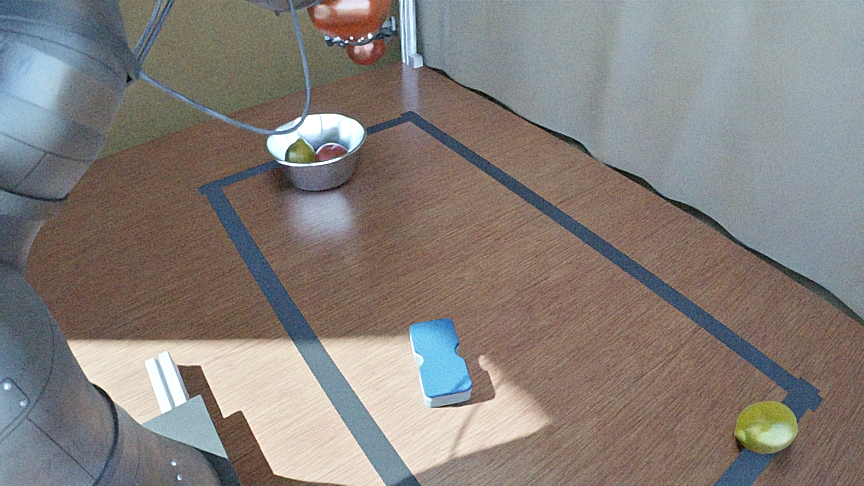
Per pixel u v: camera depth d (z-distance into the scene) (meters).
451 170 1.216
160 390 0.713
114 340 0.830
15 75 0.273
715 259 0.977
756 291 0.910
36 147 0.297
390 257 0.988
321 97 1.532
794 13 0.749
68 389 0.330
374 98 1.519
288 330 0.852
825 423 0.696
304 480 0.657
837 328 0.835
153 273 0.957
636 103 1.104
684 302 0.892
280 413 0.734
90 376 0.772
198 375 0.781
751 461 0.660
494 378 0.780
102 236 1.044
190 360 0.803
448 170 1.216
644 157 1.159
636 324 0.857
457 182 1.178
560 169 1.219
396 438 0.706
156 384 0.720
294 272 0.958
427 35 1.640
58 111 0.299
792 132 0.835
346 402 0.749
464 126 1.381
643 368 0.788
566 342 0.831
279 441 0.700
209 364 0.798
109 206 1.128
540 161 1.246
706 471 0.655
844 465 0.642
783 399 0.733
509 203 1.116
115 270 0.963
